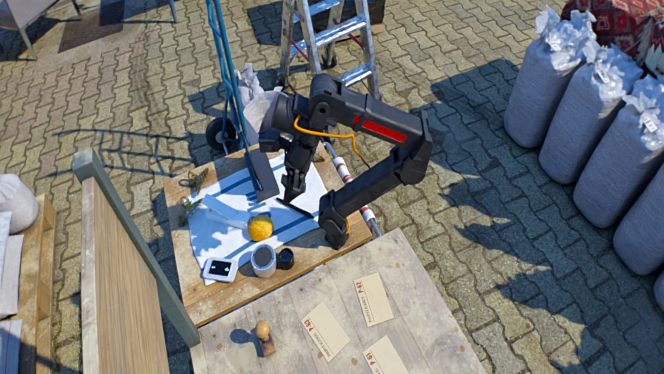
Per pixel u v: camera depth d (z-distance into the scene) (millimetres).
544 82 1979
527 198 2083
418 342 850
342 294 928
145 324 533
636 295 1693
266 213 1134
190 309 966
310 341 864
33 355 1518
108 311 413
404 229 2004
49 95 2924
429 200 2108
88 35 3464
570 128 1902
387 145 2378
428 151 778
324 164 1242
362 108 744
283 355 848
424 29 3171
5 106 2891
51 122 2707
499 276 1814
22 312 1640
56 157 2474
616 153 1675
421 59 2910
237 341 871
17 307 1598
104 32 3477
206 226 1116
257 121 1725
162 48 3210
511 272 1823
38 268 1784
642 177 1655
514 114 2247
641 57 1785
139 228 2084
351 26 2195
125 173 2348
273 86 2797
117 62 3134
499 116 2491
